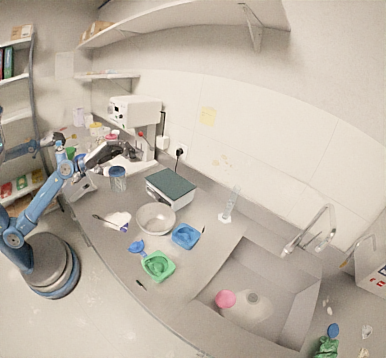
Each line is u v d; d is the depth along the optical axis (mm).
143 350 624
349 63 296
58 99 1213
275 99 533
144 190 828
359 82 300
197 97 741
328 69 360
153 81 873
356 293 366
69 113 1403
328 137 455
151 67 841
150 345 674
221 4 321
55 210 1468
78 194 656
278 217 677
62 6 601
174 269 470
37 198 440
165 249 568
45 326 459
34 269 662
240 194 775
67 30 843
